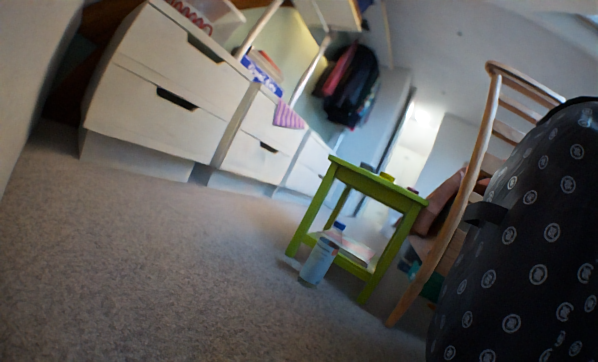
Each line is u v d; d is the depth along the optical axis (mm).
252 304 391
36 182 249
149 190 616
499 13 1004
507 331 124
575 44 543
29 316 84
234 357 244
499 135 454
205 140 823
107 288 217
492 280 167
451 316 211
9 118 122
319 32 1813
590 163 94
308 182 1817
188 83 643
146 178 689
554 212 131
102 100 424
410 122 4307
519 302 127
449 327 203
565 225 112
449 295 249
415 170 4465
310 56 1900
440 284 880
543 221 141
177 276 349
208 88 719
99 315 170
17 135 191
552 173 143
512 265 152
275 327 353
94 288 199
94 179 445
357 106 2156
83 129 525
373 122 2864
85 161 484
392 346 418
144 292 263
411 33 2012
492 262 180
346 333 420
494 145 2761
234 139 954
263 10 1229
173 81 593
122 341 163
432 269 485
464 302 202
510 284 145
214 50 652
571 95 981
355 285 731
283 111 1125
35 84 216
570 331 68
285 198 1753
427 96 3116
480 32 1357
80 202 328
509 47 1241
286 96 1920
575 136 116
